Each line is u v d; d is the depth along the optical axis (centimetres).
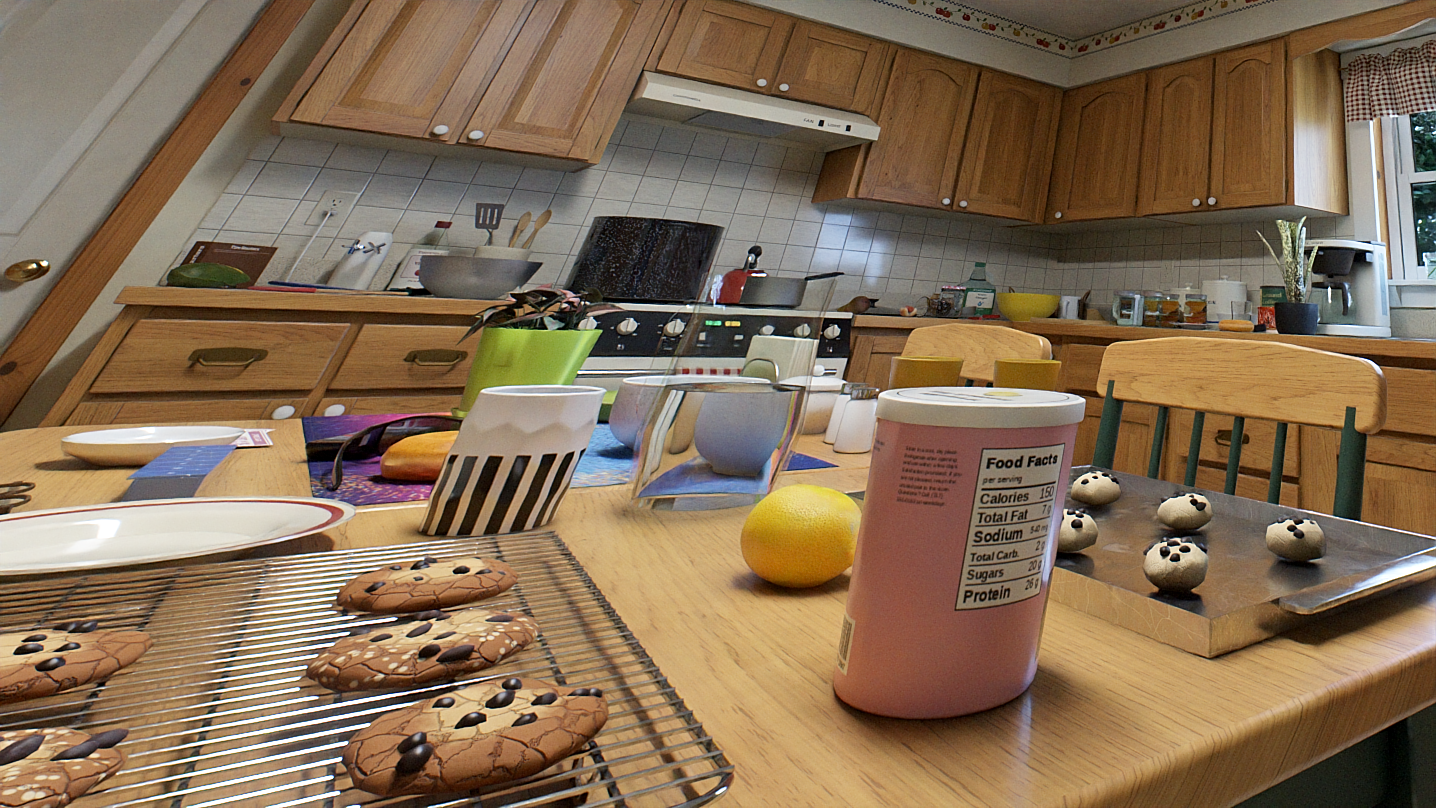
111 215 195.0
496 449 56.4
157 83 213.3
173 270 168.7
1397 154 289.2
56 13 205.9
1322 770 43.5
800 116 275.4
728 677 35.3
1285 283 224.8
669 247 223.2
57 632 31.1
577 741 25.8
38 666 28.4
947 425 36.9
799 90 289.8
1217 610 45.9
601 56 250.8
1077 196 337.7
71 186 198.2
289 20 227.6
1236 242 310.0
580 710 27.1
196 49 220.1
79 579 39.5
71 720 29.6
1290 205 264.1
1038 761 29.7
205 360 161.3
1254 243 303.9
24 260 189.9
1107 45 367.6
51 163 197.6
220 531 51.1
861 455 90.9
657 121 282.6
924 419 37.2
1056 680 36.5
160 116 211.7
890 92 314.2
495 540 48.3
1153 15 353.2
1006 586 35.2
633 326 207.4
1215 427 212.3
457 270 196.5
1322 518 64.0
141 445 69.6
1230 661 39.4
